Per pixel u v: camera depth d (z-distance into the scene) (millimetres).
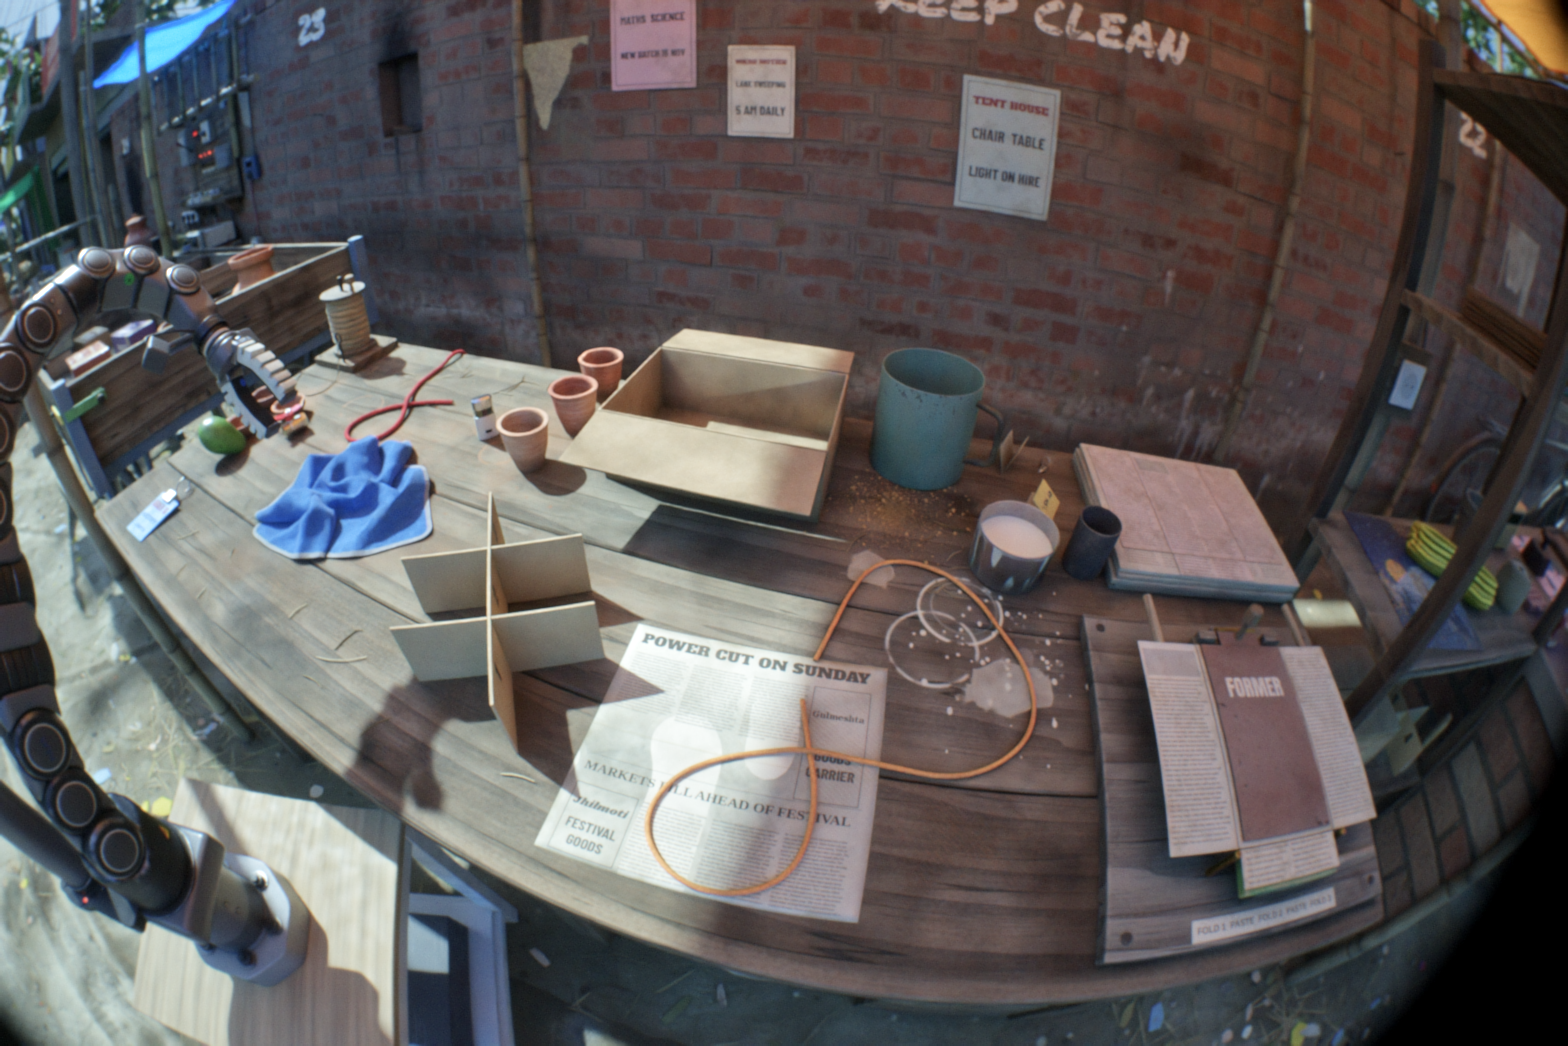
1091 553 569
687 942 289
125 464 875
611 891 326
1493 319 186
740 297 1971
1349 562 411
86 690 913
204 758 905
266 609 539
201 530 641
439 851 563
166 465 774
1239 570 507
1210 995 352
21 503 1553
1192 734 330
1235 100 1072
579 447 687
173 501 674
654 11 1597
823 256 1808
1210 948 172
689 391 941
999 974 232
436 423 930
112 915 154
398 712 454
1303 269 1167
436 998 460
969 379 787
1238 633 400
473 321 2427
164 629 801
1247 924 168
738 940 290
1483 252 620
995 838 340
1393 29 605
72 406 701
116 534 595
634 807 394
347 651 509
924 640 543
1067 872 294
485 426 877
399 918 392
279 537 642
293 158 2397
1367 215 957
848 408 2020
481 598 581
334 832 459
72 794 163
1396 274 344
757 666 528
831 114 1594
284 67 2157
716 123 1719
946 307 1740
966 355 1784
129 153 3114
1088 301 1550
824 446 863
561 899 316
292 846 424
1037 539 609
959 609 575
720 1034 575
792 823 379
